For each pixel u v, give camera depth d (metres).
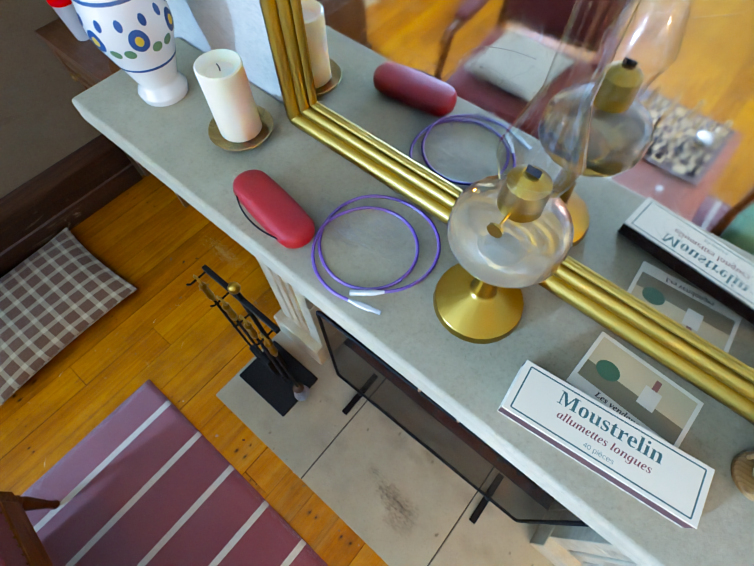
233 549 1.536
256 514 1.586
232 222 0.668
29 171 1.887
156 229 2.173
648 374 0.557
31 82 1.709
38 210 1.999
